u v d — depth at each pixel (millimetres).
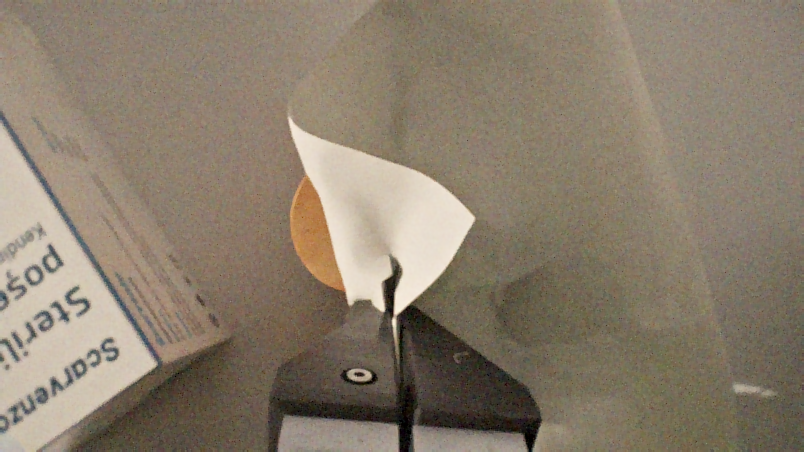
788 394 253
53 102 245
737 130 261
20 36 257
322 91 164
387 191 152
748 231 258
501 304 189
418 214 152
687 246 212
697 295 213
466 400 119
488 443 114
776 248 257
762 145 261
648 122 204
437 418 116
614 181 195
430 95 176
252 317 263
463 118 178
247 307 263
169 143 270
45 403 188
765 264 257
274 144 268
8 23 254
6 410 188
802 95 261
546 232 187
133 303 198
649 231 202
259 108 270
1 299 191
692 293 212
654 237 203
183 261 266
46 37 276
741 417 253
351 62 169
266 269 264
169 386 262
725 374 220
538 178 184
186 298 241
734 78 263
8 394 189
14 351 190
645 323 203
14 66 232
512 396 123
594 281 196
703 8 266
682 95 263
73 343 189
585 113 189
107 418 228
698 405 211
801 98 261
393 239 163
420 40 175
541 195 185
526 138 182
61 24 276
